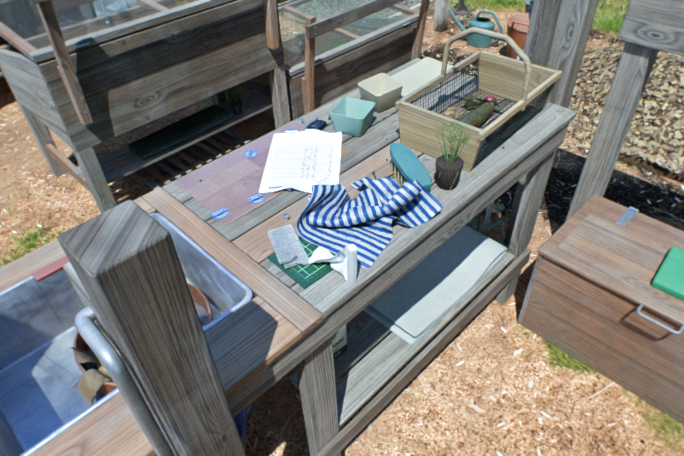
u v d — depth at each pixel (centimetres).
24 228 256.5
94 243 53.4
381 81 169.8
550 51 179.1
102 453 83.8
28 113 269.2
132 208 57.6
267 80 316.8
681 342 156.9
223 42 253.6
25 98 249.2
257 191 135.3
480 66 168.1
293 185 135.4
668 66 289.2
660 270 164.7
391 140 151.8
